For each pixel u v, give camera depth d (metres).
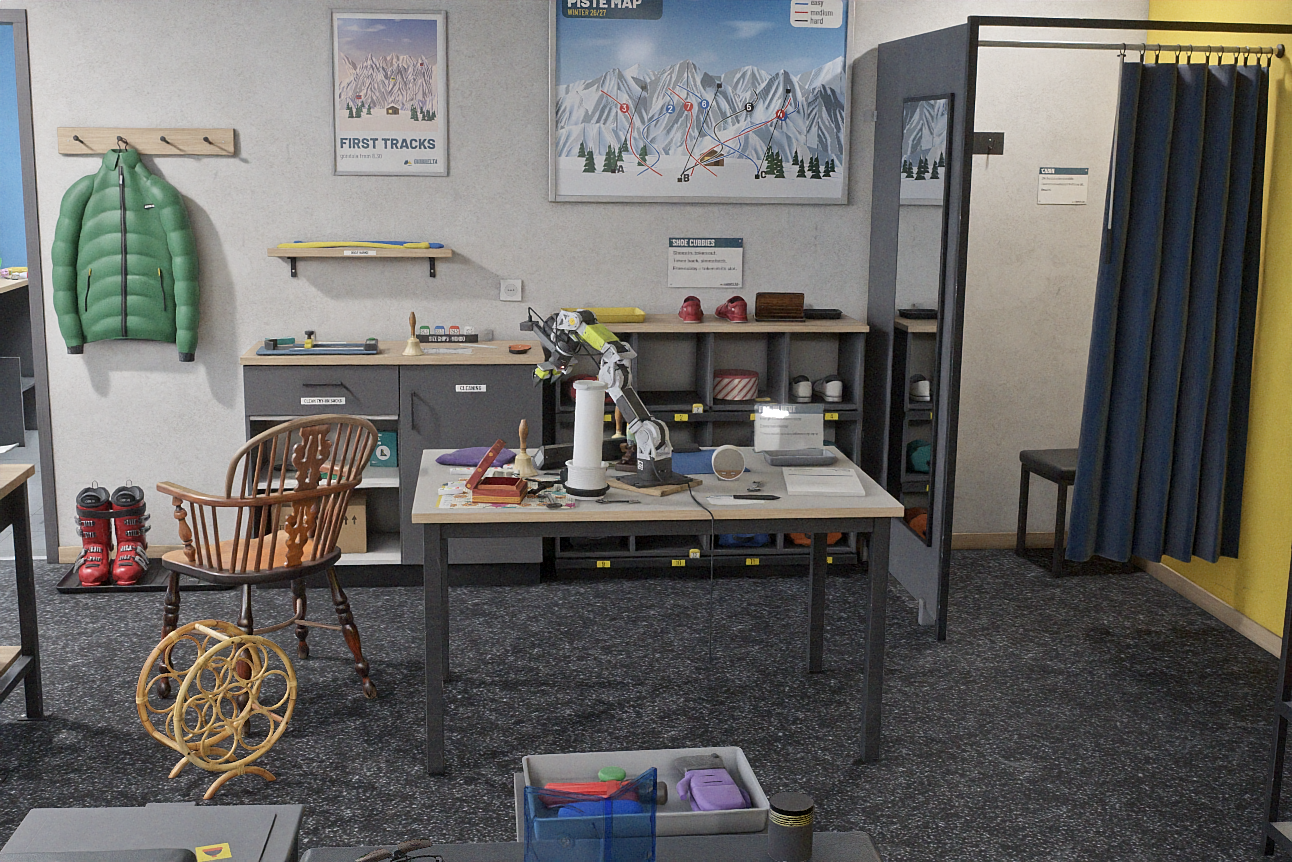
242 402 5.841
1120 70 4.846
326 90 5.645
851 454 5.810
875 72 5.844
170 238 5.572
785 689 4.625
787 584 5.731
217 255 5.722
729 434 6.038
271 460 4.092
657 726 4.319
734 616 5.335
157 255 5.589
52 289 5.683
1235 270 5.007
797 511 3.887
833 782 3.952
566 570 5.759
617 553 5.725
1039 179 5.991
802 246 5.948
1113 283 4.983
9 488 3.977
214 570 4.264
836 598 5.561
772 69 5.788
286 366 5.378
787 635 5.135
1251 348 5.106
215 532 4.184
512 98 5.721
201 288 5.740
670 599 5.525
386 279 5.806
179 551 4.455
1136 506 5.246
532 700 4.508
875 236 5.872
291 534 4.261
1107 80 5.944
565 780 2.904
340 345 5.552
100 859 2.447
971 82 4.738
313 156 5.687
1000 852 3.566
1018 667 4.842
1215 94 4.932
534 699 4.517
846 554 5.817
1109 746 4.207
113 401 5.789
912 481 5.335
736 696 4.562
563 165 5.778
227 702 4.457
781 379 5.711
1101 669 4.831
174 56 5.564
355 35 5.615
